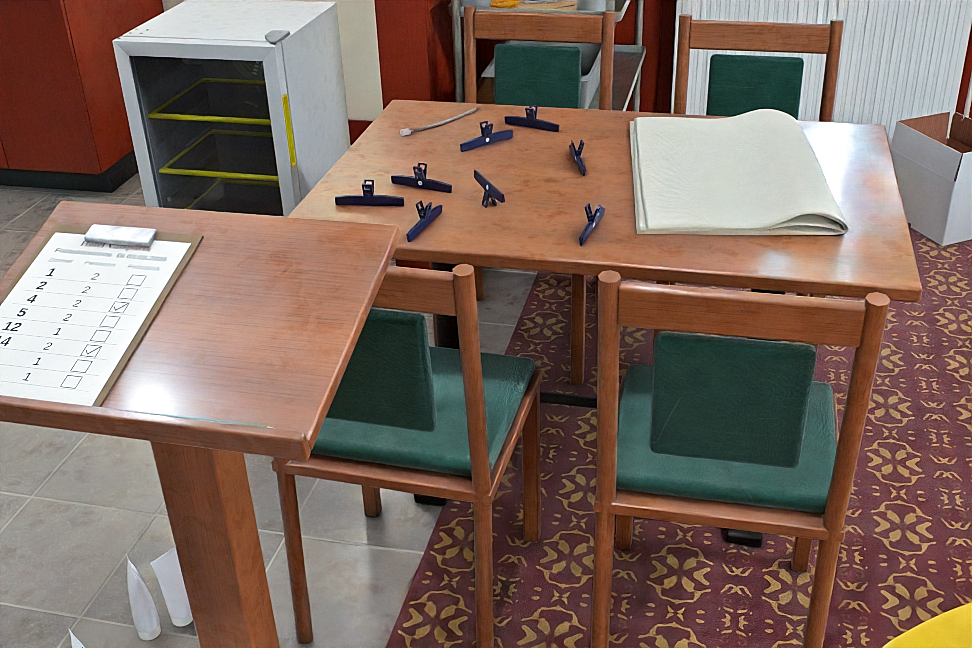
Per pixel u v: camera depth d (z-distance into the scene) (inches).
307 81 120.23
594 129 99.76
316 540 96.63
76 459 107.76
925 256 139.36
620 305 63.65
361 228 58.04
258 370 51.12
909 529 95.44
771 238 79.74
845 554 93.03
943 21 144.20
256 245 57.77
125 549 96.25
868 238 79.31
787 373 63.68
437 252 79.85
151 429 48.85
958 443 105.74
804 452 75.32
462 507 99.92
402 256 80.71
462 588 91.02
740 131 96.13
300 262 56.47
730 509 72.52
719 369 64.61
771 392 64.77
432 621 87.91
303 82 119.21
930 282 133.47
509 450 78.98
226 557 61.46
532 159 94.01
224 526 60.19
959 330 123.67
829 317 60.93
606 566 76.00
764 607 88.08
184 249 57.77
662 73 161.18
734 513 72.17
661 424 68.19
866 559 92.41
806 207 79.81
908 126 146.56
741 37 109.78
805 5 147.27
